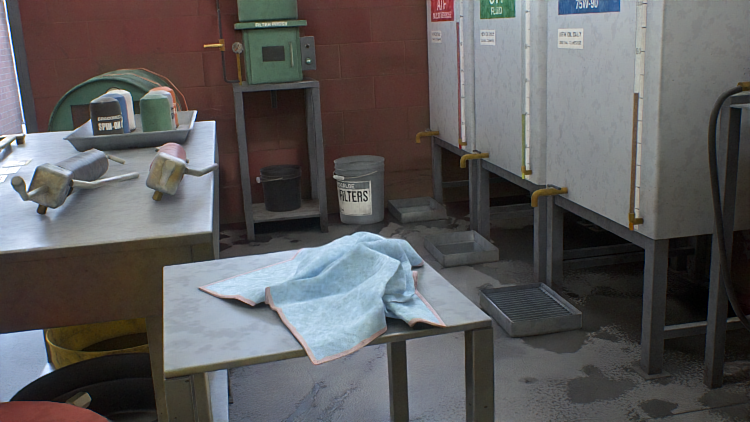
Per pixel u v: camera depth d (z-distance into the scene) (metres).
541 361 2.508
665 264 2.280
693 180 2.227
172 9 4.202
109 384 1.876
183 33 4.242
